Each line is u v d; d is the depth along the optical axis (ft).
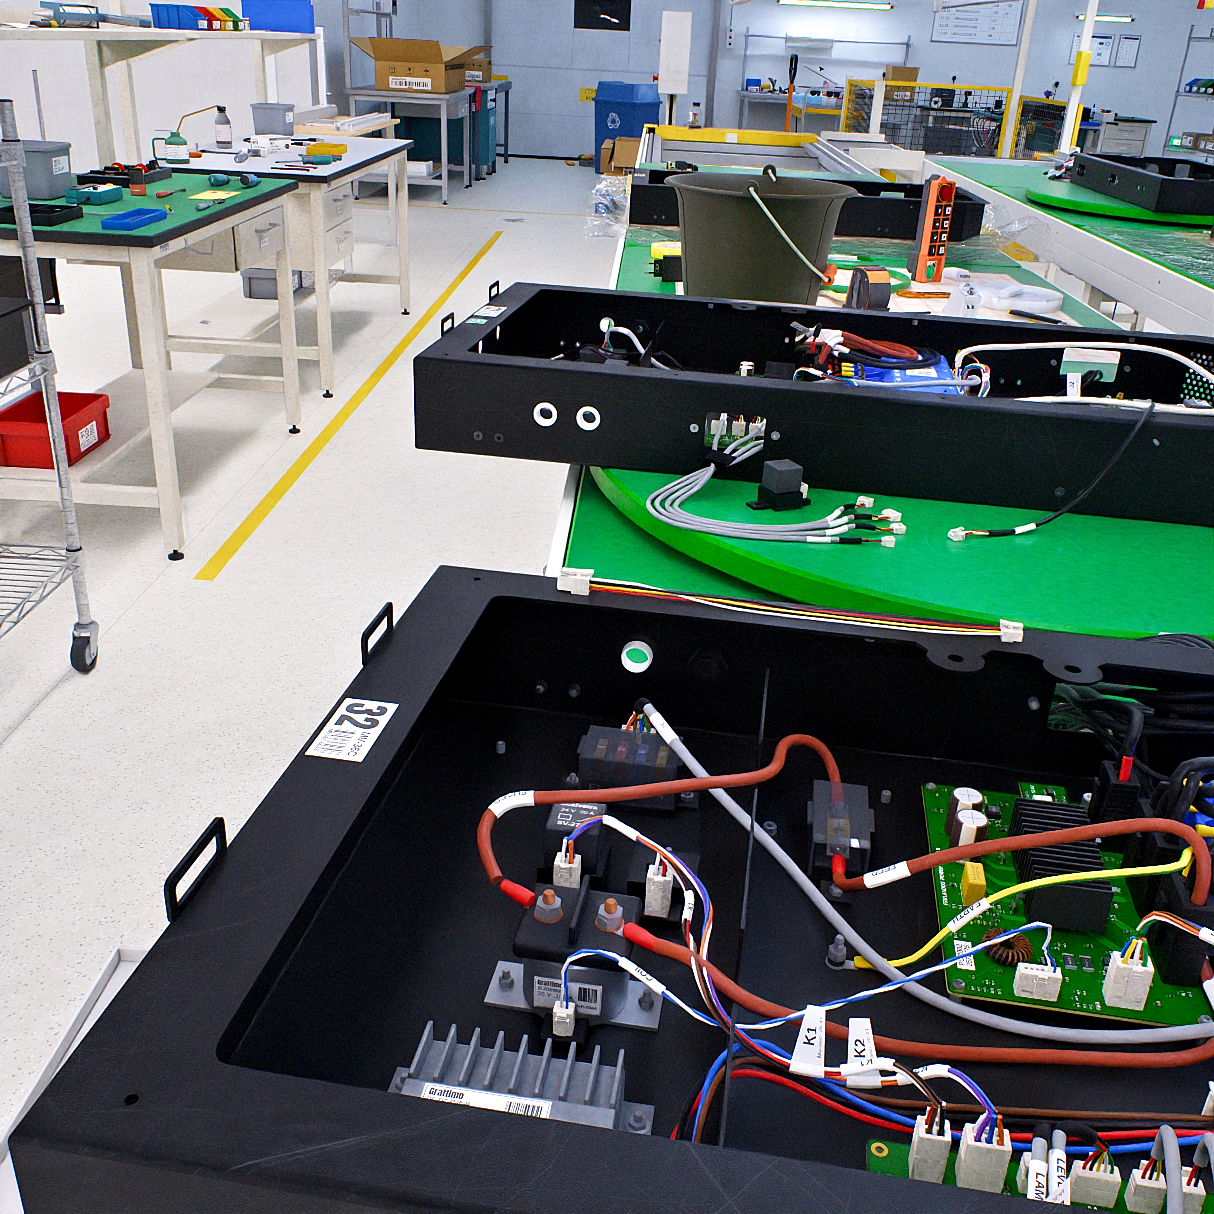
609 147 35.703
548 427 4.115
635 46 42.404
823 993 1.880
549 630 2.535
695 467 4.091
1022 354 5.189
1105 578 3.475
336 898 2.029
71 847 6.567
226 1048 1.691
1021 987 1.834
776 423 3.984
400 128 36.308
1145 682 2.372
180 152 13.700
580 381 4.030
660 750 2.308
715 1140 1.619
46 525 10.630
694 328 5.365
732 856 2.186
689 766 2.175
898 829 2.287
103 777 7.181
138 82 29.879
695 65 42.591
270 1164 1.173
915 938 2.008
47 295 12.394
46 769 7.227
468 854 2.154
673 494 3.872
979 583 3.397
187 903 1.511
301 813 1.695
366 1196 1.151
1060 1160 1.411
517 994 1.837
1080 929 1.958
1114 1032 1.781
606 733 2.552
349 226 15.072
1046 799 2.240
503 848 2.175
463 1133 1.217
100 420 10.663
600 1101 1.574
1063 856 2.000
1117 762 2.169
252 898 1.526
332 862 2.046
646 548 3.875
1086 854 2.010
